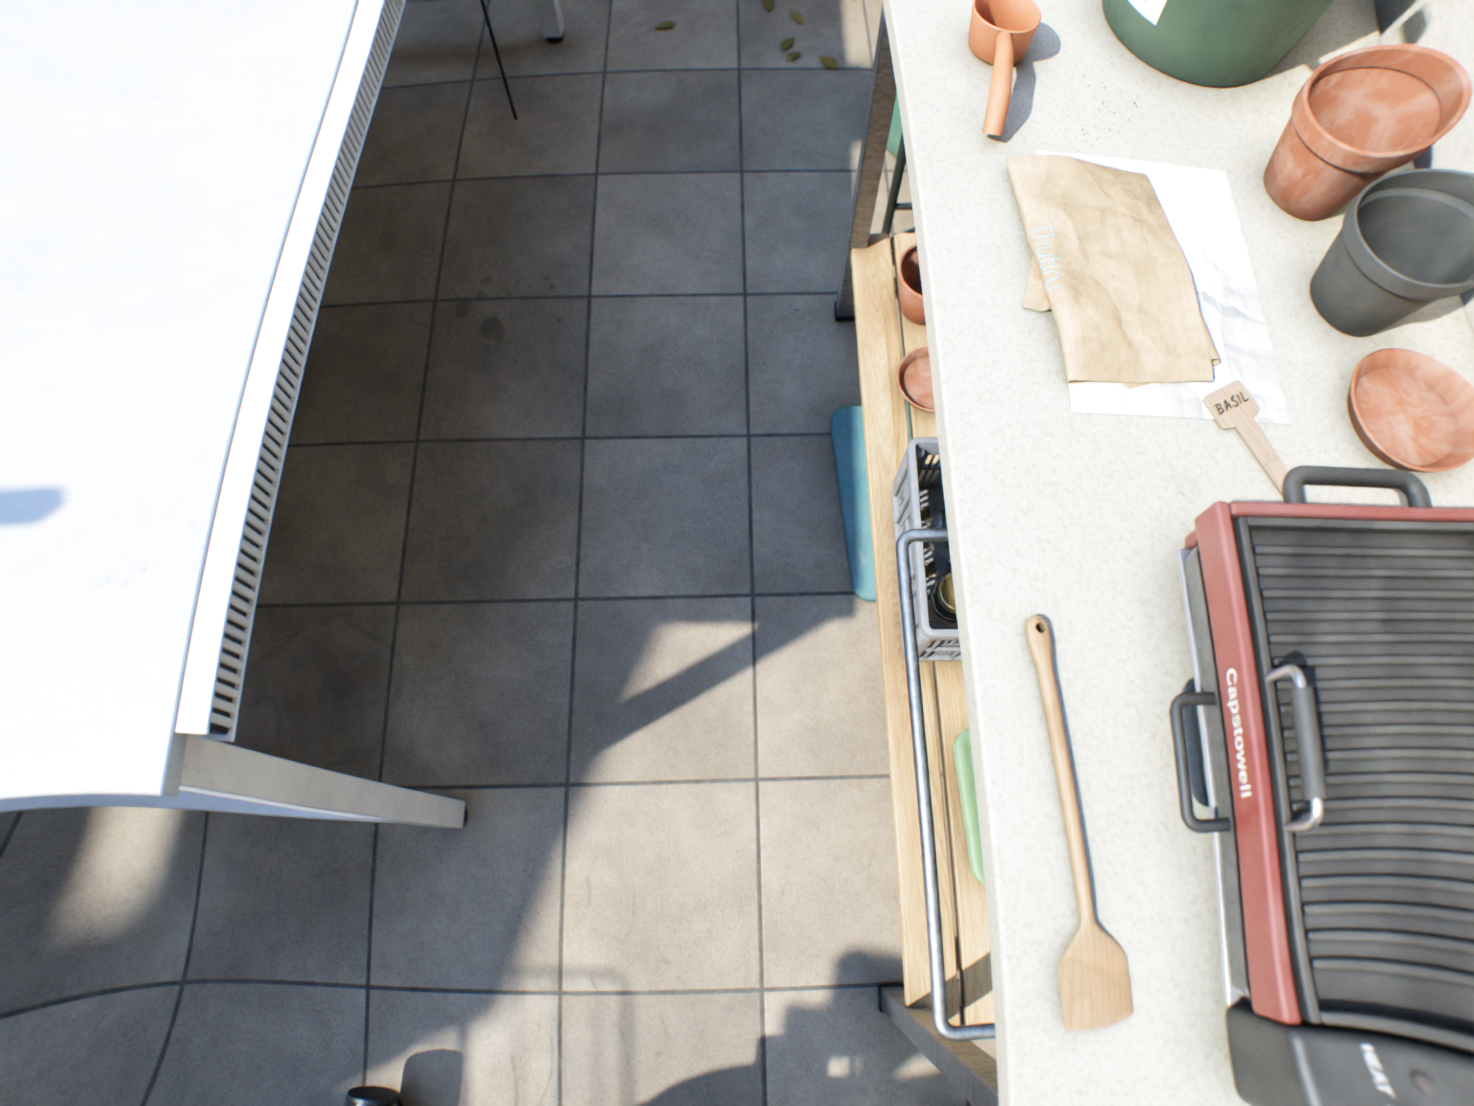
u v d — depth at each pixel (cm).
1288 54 88.8
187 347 76.1
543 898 139.3
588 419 168.4
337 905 138.0
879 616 133.2
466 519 161.0
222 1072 129.0
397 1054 130.4
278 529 159.9
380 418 167.8
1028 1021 57.2
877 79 120.2
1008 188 81.0
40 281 78.3
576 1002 134.1
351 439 166.3
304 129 85.2
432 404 169.0
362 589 156.2
